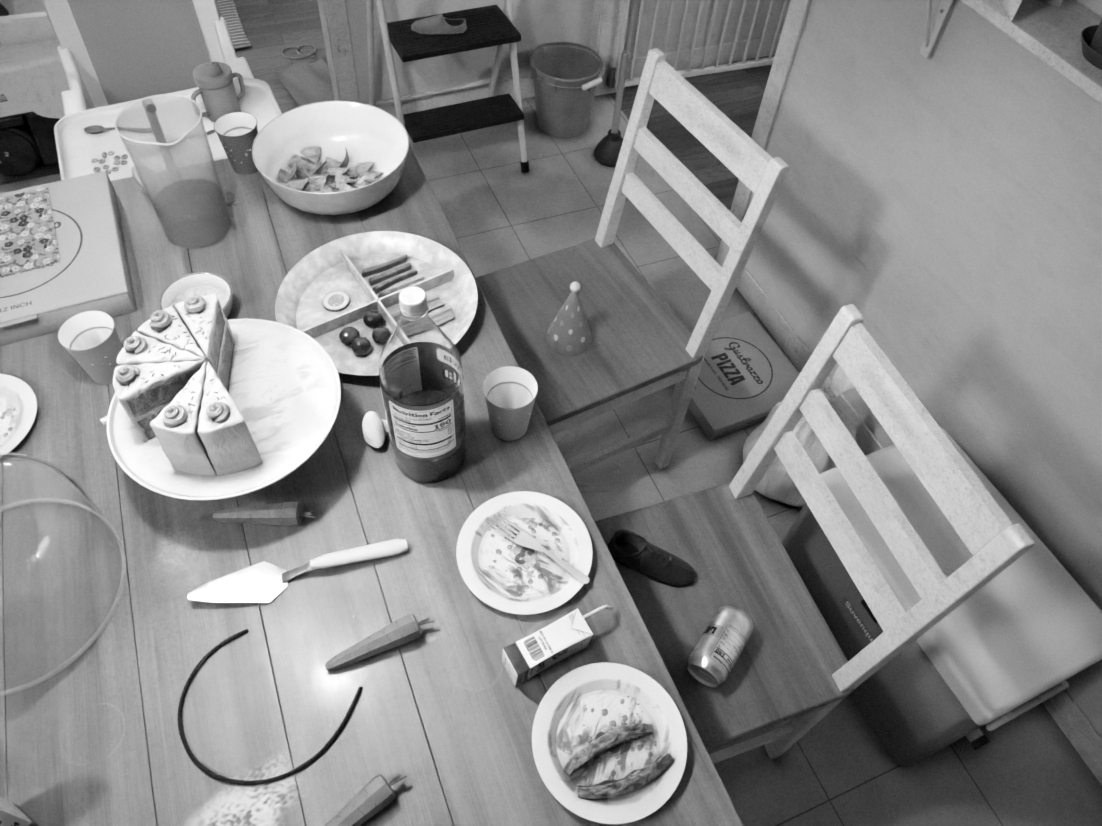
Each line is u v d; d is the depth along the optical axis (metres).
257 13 3.332
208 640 0.986
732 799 1.602
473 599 1.038
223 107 1.641
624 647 1.010
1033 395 1.567
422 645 0.997
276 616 1.009
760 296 2.372
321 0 2.516
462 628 1.013
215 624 0.998
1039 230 1.455
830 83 1.861
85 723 0.918
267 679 0.961
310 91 3.000
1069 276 1.423
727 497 1.497
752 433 1.994
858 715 1.716
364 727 0.935
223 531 1.076
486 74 2.917
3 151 2.537
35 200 1.384
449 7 2.670
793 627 1.349
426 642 1.000
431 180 2.723
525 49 2.899
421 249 1.400
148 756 0.902
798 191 2.084
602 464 2.069
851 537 1.231
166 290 1.271
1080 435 1.490
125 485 1.109
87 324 1.187
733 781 1.622
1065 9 1.249
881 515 1.153
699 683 1.284
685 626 1.340
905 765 1.647
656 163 1.643
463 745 0.929
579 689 0.967
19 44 2.430
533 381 1.147
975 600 1.472
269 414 1.070
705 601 1.369
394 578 1.049
